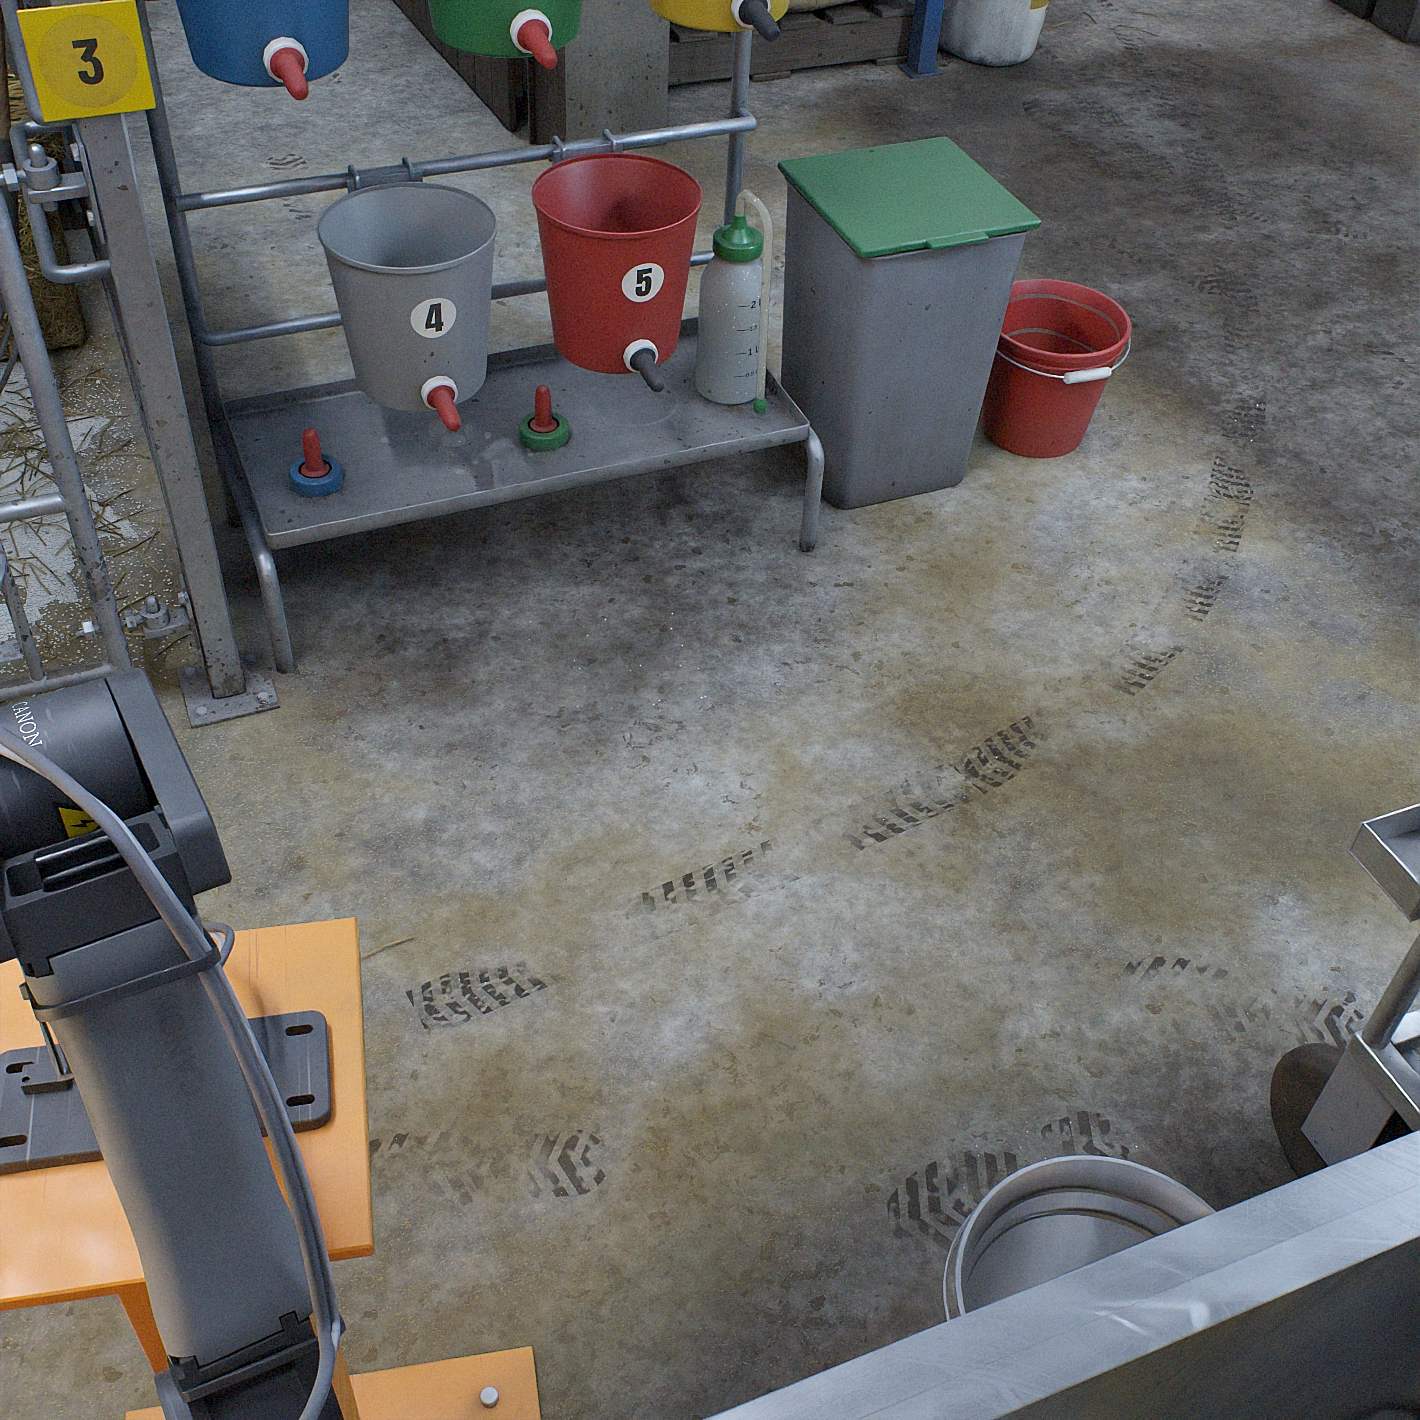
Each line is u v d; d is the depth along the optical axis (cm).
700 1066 198.1
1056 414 285.2
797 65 406.9
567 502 277.9
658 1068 197.6
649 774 232.8
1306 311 336.2
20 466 277.8
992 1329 84.6
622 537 271.7
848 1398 81.7
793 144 381.0
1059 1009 206.6
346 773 230.3
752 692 246.1
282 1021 94.8
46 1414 164.6
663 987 206.3
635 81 363.7
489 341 313.4
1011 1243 166.7
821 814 228.8
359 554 265.3
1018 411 286.7
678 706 243.2
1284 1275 87.4
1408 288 345.3
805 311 267.9
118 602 254.1
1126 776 237.0
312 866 217.8
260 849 219.5
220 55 192.0
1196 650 257.8
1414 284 346.7
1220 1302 86.1
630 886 217.9
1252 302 337.9
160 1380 61.1
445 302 221.1
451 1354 171.1
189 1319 58.0
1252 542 278.7
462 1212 182.8
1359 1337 98.2
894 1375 82.6
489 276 226.9
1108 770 237.7
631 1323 174.4
